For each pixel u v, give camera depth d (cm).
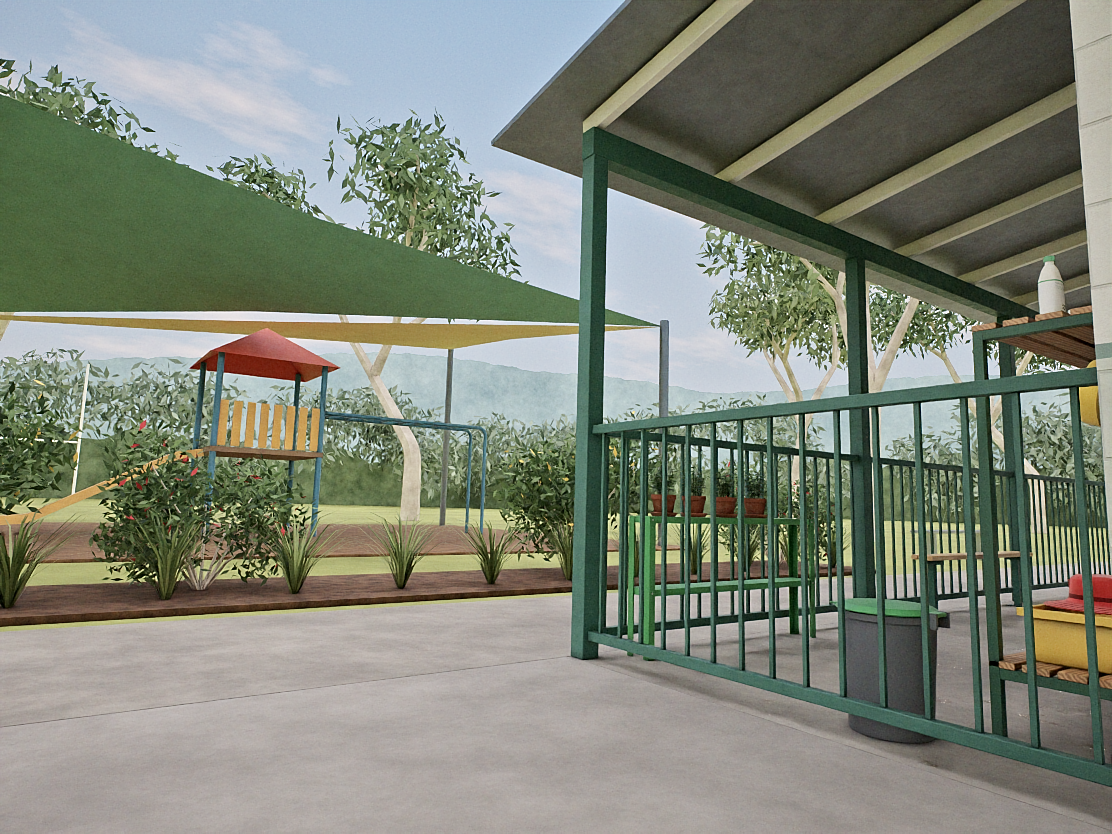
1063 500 627.1
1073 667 198.8
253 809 151.5
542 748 194.3
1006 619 461.8
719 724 220.4
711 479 261.0
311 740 195.3
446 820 148.9
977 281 551.8
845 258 465.2
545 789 166.5
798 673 292.1
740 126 363.5
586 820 150.8
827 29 302.5
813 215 457.3
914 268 502.7
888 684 209.6
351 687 251.0
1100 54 169.5
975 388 187.9
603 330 329.1
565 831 145.5
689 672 288.3
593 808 156.9
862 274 462.5
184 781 165.1
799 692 221.3
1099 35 170.0
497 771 176.8
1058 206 464.6
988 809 162.4
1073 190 445.7
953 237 476.2
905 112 360.2
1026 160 409.5
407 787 165.4
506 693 248.9
